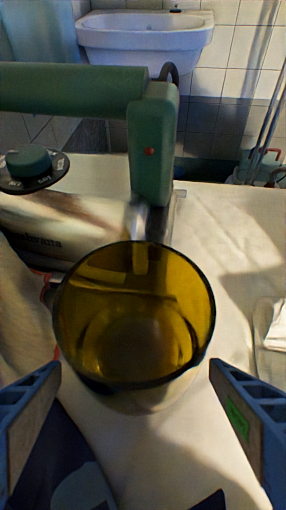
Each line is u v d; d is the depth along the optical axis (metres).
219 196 0.306
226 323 0.207
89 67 0.150
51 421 0.153
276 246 0.257
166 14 1.021
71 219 0.188
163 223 0.189
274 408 0.087
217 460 0.153
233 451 0.156
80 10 1.023
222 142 1.473
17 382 0.105
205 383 0.179
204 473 0.149
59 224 0.190
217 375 0.117
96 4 1.110
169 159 0.170
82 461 0.138
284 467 0.067
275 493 0.071
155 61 0.916
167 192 0.190
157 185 0.183
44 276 0.209
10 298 0.184
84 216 0.186
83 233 0.188
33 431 0.093
